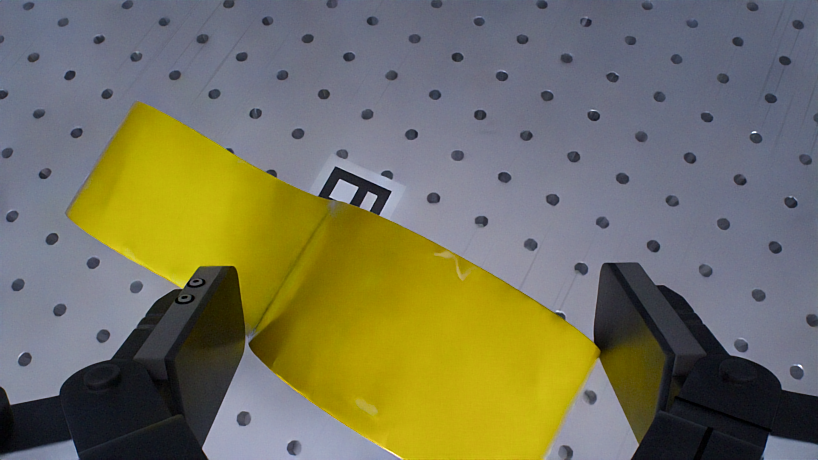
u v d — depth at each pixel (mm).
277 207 161
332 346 117
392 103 316
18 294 285
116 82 323
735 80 316
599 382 267
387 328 115
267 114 315
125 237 160
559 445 259
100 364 96
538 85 317
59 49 331
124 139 167
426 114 313
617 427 261
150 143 164
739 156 302
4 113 318
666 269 284
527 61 322
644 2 336
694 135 306
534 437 123
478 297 115
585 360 128
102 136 313
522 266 285
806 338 272
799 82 315
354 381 114
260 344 130
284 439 262
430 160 304
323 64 324
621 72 319
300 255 141
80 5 341
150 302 283
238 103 317
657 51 323
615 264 129
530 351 118
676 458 70
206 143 164
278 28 332
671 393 101
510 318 116
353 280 121
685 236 289
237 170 167
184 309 114
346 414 113
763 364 268
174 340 104
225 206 165
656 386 103
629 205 294
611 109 312
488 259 287
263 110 316
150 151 163
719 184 297
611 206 294
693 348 101
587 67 321
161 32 333
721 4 333
